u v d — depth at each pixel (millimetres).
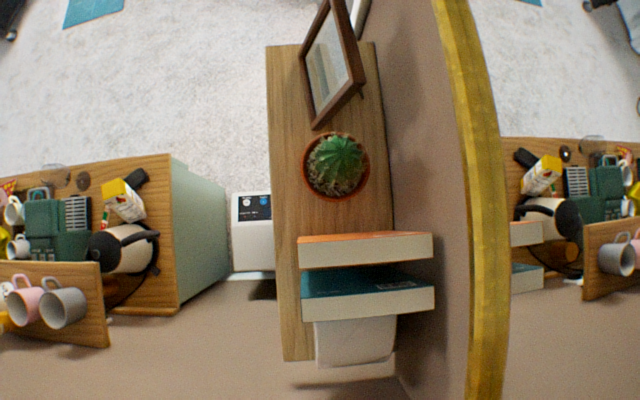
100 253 871
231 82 2044
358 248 334
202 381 552
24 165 2011
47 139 2022
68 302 614
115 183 914
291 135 540
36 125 2028
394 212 531
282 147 539
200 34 2063
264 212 1282
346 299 332
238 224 1268
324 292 353
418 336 424
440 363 341
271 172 537
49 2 2090
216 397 491
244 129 2029
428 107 351
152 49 2057
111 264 872
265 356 684
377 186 537
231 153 2020
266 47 548
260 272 1965
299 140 540
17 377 439
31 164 2012
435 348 360
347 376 559
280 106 542
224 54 2055
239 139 2025
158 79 2045
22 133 2024
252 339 804
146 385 516
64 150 2018
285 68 546
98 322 687
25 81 2048
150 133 2025
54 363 548
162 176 1108
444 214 334
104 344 685
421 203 403
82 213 1054
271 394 504
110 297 1084
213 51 2056
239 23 2068
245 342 781
